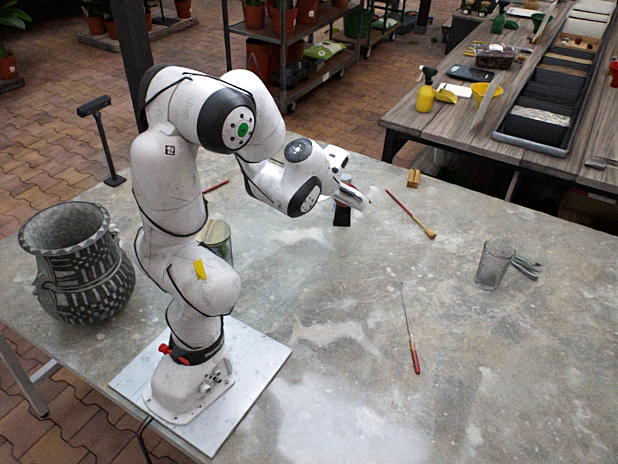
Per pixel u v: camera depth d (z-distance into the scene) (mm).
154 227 795
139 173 734
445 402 1097
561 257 1488
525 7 3182
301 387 1119
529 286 1389
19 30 5471
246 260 1449
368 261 1457
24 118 3822
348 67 4802
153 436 1833
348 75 4652
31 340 1222
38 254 1054
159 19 5617
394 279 1399
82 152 3438
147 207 769
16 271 1395
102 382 1120
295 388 1117
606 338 1249
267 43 3859
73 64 4721
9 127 3701
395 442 1022
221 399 1080
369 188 1761
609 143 1818
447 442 1025
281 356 1172
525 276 1420
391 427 1048
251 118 729
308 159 1042
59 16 5913
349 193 1179
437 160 2517
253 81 810
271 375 1130
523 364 1181
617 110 2043
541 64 2201
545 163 1697
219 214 1622
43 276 1121
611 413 1086
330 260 1457
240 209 1646
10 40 5208
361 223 1600
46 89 4255
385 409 1080
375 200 1703
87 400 1944
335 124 3853
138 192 760
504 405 1095
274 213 1633
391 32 5205
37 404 1822
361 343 1220
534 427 1055
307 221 1602
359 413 1072
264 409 1074
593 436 1043
